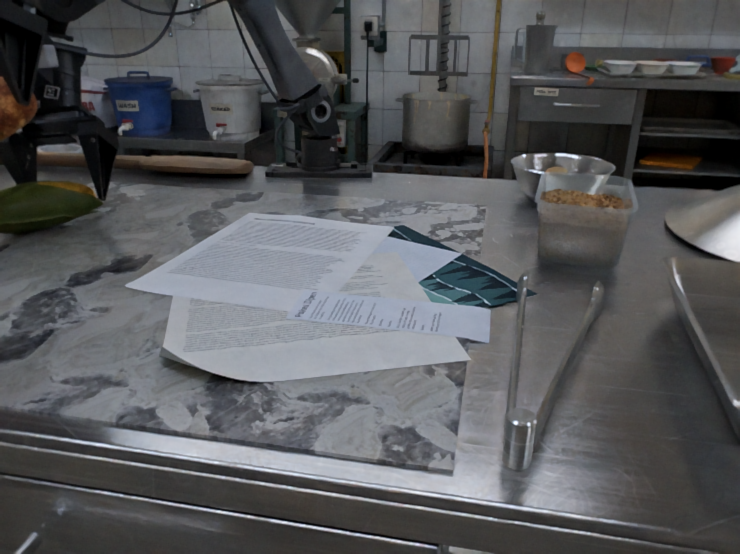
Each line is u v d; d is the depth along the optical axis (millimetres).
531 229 830
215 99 3133
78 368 496
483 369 503
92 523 446
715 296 608
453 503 370
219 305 602
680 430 430
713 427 433
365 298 614
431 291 635
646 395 470
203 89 3148
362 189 1015
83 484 430
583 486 379
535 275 684
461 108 2901
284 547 415
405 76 3317
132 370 493
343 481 383
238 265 693
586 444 416
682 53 2988
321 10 2758
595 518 356
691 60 2992
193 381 479
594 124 3218
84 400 455
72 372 490
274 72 1006
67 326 562
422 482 381
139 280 655
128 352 520
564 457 403
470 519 372
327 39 3325
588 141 3256
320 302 604
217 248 746
